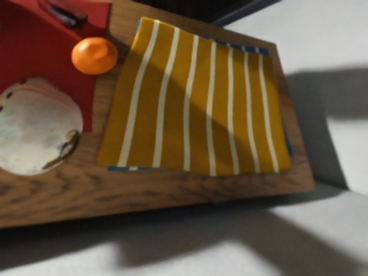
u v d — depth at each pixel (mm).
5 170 202
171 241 214
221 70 396
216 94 362
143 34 352
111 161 240
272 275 180
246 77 418
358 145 438
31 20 284
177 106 316
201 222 256
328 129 495
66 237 206
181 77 346
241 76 412
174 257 192
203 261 190
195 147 295
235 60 426
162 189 255
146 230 229
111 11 353
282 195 370
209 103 346
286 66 649
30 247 188
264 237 236
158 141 276
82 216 211
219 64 402
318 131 512
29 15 286
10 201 194
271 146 358
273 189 324
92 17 330
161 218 257
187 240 218
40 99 226
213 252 203
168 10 1527
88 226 227
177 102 319
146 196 244
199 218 265
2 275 157
